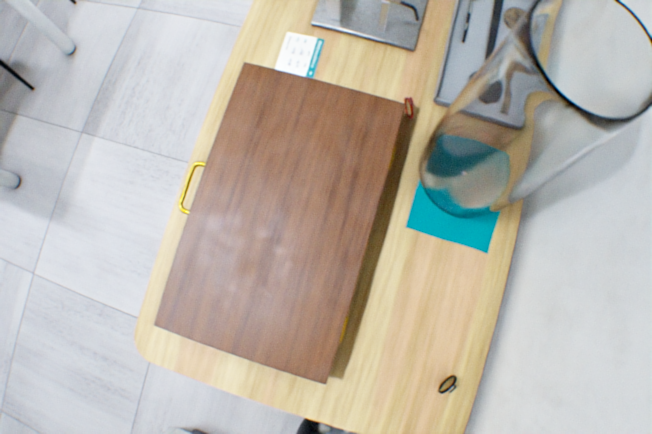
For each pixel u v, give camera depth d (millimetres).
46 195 1455
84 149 1479
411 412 622
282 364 566
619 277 378
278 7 733
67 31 1567
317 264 587
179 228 673
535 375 488
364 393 628
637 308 336
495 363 622
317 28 724
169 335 647
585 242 464
